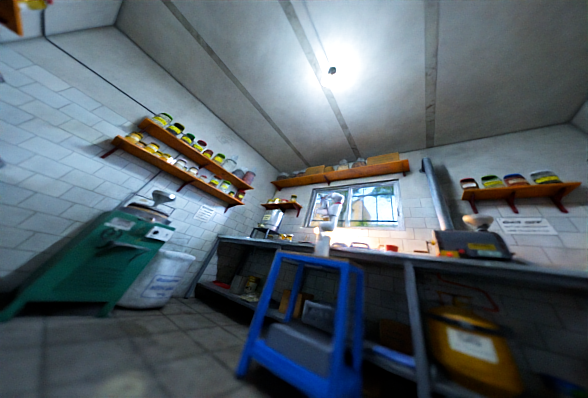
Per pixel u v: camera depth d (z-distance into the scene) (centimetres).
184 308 147.2
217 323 130.6
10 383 50.5
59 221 123.3
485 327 80.4
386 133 213.5
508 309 107.1
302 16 132.6
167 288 135.3
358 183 240.2
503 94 151.8
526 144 166.3
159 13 149.5
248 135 268.8
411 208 179.3
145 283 126.8
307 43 147.1
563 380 76.6
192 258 155.1
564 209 123.0
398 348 105.2
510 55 128.7
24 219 112.3
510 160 163.7
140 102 173.3
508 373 71.7
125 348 77.8
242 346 103.8
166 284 134.5
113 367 65.2
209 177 222.5
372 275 155.8
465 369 75.6
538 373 89.1
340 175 248.4
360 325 86.9
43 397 48.7
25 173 115.0
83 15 135.6
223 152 245.6
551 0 103.7
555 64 128.2
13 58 117.6
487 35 121.9
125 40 170.6
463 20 117.9
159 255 139.5
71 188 129.9
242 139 279.1
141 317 112.1
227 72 184.3
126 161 158.0
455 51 132.9
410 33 129.0
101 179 143.3
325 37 141.2
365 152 250.5
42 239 116.6
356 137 228.8
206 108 233.5
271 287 96.0
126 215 114.9
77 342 74.6
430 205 172.0
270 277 99.3
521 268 77.8
